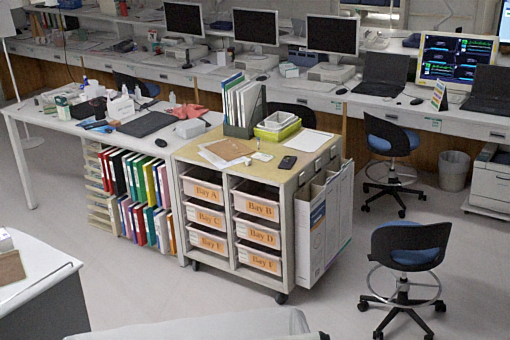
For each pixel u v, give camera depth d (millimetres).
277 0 7707
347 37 4919
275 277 3719
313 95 4841
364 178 5150
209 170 3980
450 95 4582
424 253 3154
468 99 4488
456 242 4232
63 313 2688
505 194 4311
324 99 4812
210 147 3730
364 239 4315
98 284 4002
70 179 5417
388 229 3053
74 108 4429
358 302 3703
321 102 4840
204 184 3635
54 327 2666
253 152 3642
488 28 6907
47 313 2615
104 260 4247
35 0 10639
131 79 5553
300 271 3598
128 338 2224
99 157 4106
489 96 4461
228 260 3905
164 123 4080
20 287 2539
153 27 6645
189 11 5743
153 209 4180
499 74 4403
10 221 4806
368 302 3699
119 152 4083
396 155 4366
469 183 4983
